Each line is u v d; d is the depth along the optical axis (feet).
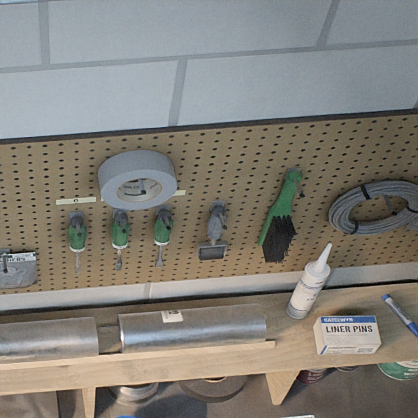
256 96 5.242
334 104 5.374
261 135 5.492
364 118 5.431
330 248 6.444
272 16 4.666
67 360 7.118
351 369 8.004
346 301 7.403
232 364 7.136
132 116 5.305
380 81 5.219
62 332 6.926
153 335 6.940
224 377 8.034
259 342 7.080
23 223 6.158
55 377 7.093
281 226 6.202
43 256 6.589
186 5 4.542
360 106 5.413
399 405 7.893
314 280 6.744
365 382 8.001
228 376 7.863
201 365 7.134
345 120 5.430
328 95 5.292
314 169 5.877
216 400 7.859
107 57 4.832
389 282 7.617
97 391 7.978
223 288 7.440
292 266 7.078
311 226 6.540
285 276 7.347
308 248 6.836
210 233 6.306
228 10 4.599
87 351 6.961
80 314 7.362
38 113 5.203
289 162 5.779
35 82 4.962
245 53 4.907
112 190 5.581
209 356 7.171
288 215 6.247
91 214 6.131
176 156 5.611
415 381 8.002
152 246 6.598
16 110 5.162
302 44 4.877
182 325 6.952
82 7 4.492
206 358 7.163
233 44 4.829
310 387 7.982
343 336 7.030
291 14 4.665
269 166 5.800
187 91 5.147
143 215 6.201
